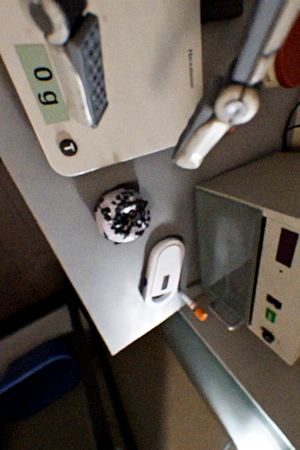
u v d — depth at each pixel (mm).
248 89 50
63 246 263
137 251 333
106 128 220
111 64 200
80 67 61
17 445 1031
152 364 1251
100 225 254
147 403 1090
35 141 205
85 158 220
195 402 1060
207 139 71
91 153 221
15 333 957
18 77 169
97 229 279
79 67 61
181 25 221
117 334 385
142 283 368
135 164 273
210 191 319
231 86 52
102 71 74
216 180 348
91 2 175
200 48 242
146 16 200
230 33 275
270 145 416
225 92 53
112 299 344
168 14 210
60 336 1102
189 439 948
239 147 369
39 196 226
